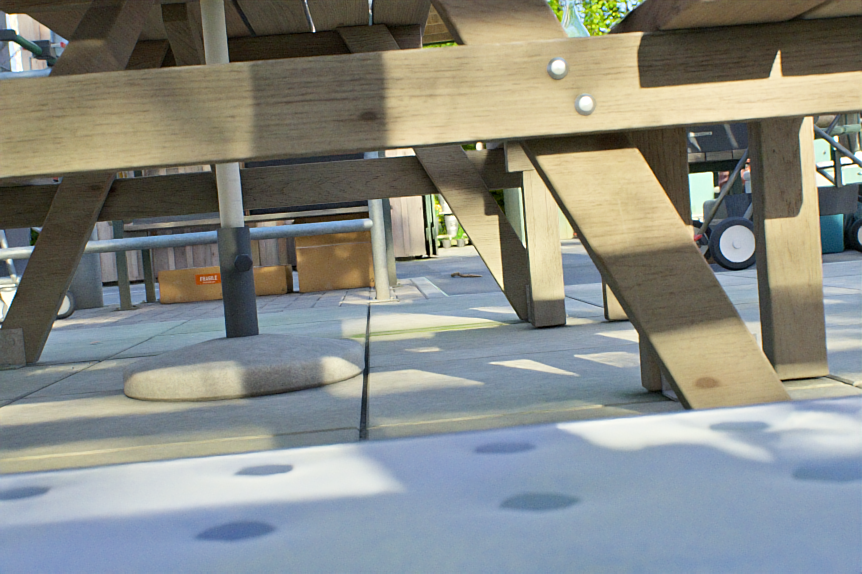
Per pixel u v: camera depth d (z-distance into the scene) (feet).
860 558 1.232
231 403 5.298
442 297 12.311
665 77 3.628
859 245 14.074
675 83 3.631
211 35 5.935
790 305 4.526
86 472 2.107
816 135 13.041
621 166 3.783
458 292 12.986
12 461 4.218
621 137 3.778
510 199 44.180
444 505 1.624
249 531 1.610
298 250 16.242
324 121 3.574
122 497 1.856
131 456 4.114
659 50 3.623
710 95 3.639
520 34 3.742
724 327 3.830
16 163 3.526
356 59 3.570
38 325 8.190
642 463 1.787
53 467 4.025
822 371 4.547
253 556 1.438
